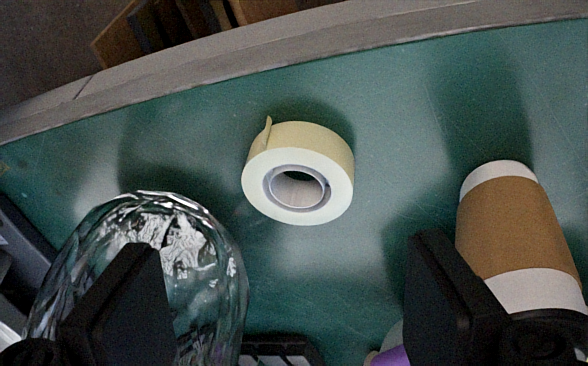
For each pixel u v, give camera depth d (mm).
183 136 242
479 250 181
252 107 222
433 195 243
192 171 260
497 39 174
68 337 66
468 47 180
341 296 330
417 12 197
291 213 242
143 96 230
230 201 273
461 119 206
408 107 207
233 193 268
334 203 231
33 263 355
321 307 345
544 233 172
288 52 208
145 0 799
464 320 67
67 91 291
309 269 310
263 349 389
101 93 258
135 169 267
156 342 95
